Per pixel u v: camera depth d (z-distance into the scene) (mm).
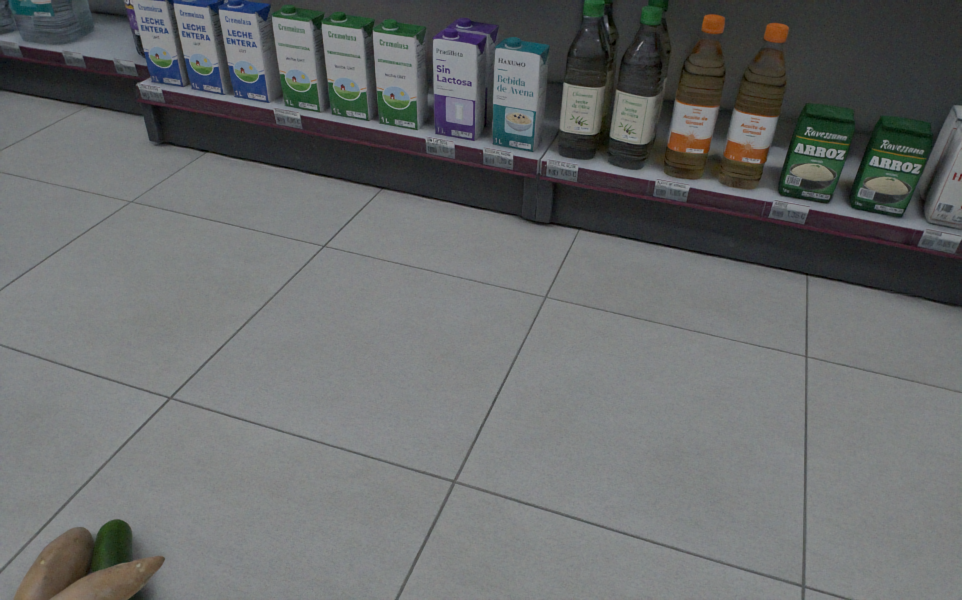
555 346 1220
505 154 1444
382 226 1501
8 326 1206
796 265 1408
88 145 1739
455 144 1477
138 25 1591
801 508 976
